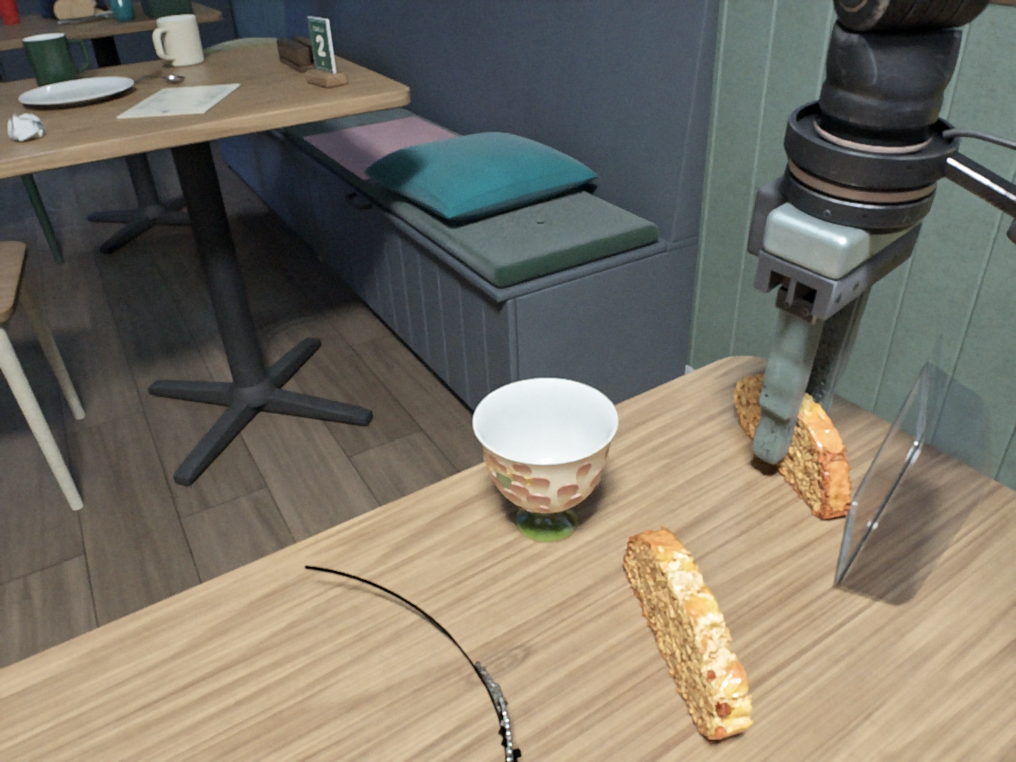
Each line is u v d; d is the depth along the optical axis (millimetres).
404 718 315
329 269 2517
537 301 1434
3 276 1456
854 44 289
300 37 1593
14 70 3984
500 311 1438
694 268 1616
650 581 338
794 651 334
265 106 1263
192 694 328
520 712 315
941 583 362
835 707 310
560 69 1731
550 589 370
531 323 1451
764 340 1518
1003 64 978
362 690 327
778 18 1256
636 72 1519
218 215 1569
